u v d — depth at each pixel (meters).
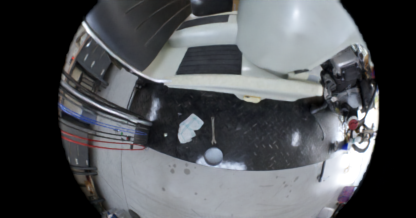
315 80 0.138
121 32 0.087
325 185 0.389
